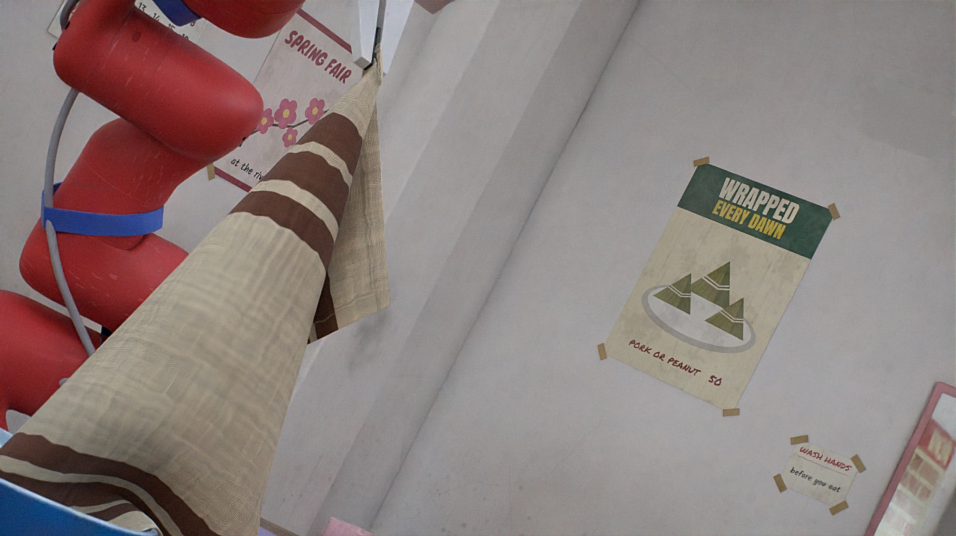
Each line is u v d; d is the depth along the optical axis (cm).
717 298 451.1
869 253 435.3
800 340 436.2
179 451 87.9
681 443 442.3
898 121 443.7
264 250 89.1
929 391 415.8
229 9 137.2
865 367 425.6
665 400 448.6
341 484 462.6
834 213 443.3
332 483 459.5
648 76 485.0
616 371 458.3
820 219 444.7
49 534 74.2
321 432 424.1
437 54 426.1
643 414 450.2
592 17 480.6
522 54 436.2
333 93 409.7
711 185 463.3
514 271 484.4
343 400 426.6
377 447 469.6
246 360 88.8
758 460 430.7
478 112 430.2
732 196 459.2
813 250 442.7
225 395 88.3
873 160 443.4
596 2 479.7
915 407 416.2
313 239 90.5
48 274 150.6
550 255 480.5
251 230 89.2
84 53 139.9
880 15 456.5
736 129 465.7
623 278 466.9
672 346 452.6
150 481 89.1
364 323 423.0
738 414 437.2
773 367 437.3
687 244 460.8
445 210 433.0
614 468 449.0
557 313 473.1
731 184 460.5
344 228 93.8
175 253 155.4
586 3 476.2
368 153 93.8
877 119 446.7
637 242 468.6
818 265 440.8
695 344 449.7
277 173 90.7
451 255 466.7
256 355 89.1
